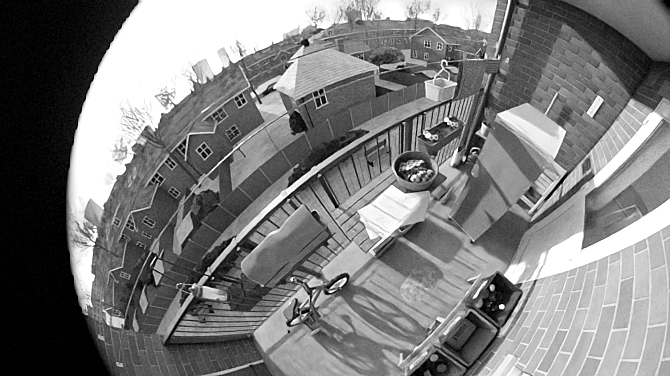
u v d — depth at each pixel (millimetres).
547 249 1084
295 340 1185
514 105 1414
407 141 1268
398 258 1685
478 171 1146
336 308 1409
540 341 492
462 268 1631
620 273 283
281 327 1231
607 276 350
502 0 579
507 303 1012
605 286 334
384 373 1099
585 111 813
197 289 333
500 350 692
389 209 1059
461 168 2299
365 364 1139
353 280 1560
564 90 864
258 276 638
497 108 1604
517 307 915
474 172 1186
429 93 785
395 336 1300
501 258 1669
